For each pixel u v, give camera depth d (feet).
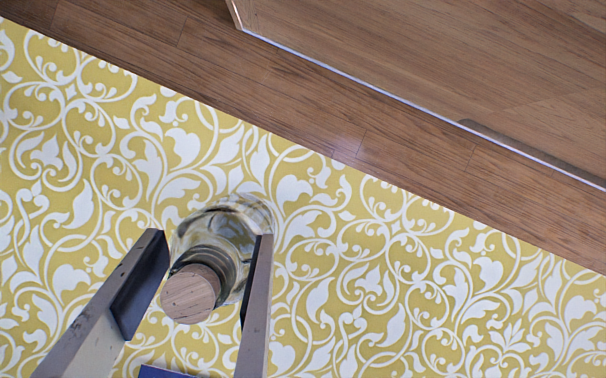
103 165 0.584
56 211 0.589
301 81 2.908
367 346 0.649
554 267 0.652
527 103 1.857
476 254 0.640
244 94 2.894
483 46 1.483
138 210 0.596
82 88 0.568
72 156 0.580
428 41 1.632
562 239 3.203
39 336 0.611
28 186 0.581
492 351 0.665
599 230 3.213
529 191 3.132
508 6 1.176
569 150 2.470
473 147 3.057
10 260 0.594
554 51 1.317
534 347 0.669
